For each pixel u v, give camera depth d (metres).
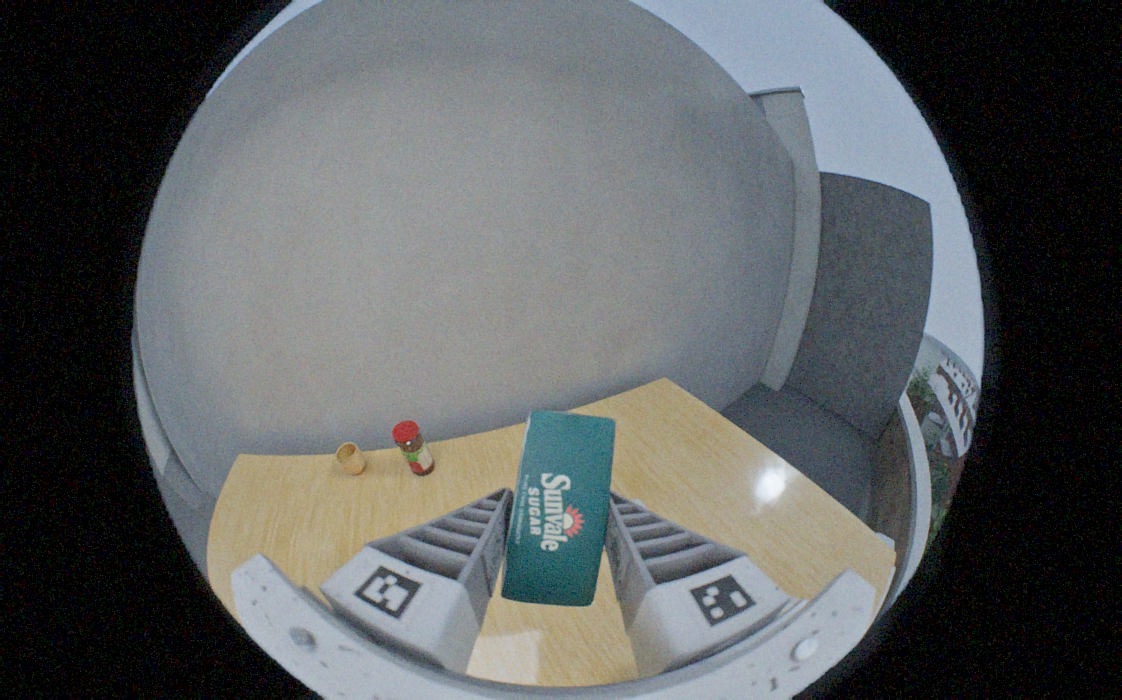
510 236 0.561
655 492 0.450
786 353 1.740
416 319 0.536
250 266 0.227
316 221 0.319
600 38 0.343
